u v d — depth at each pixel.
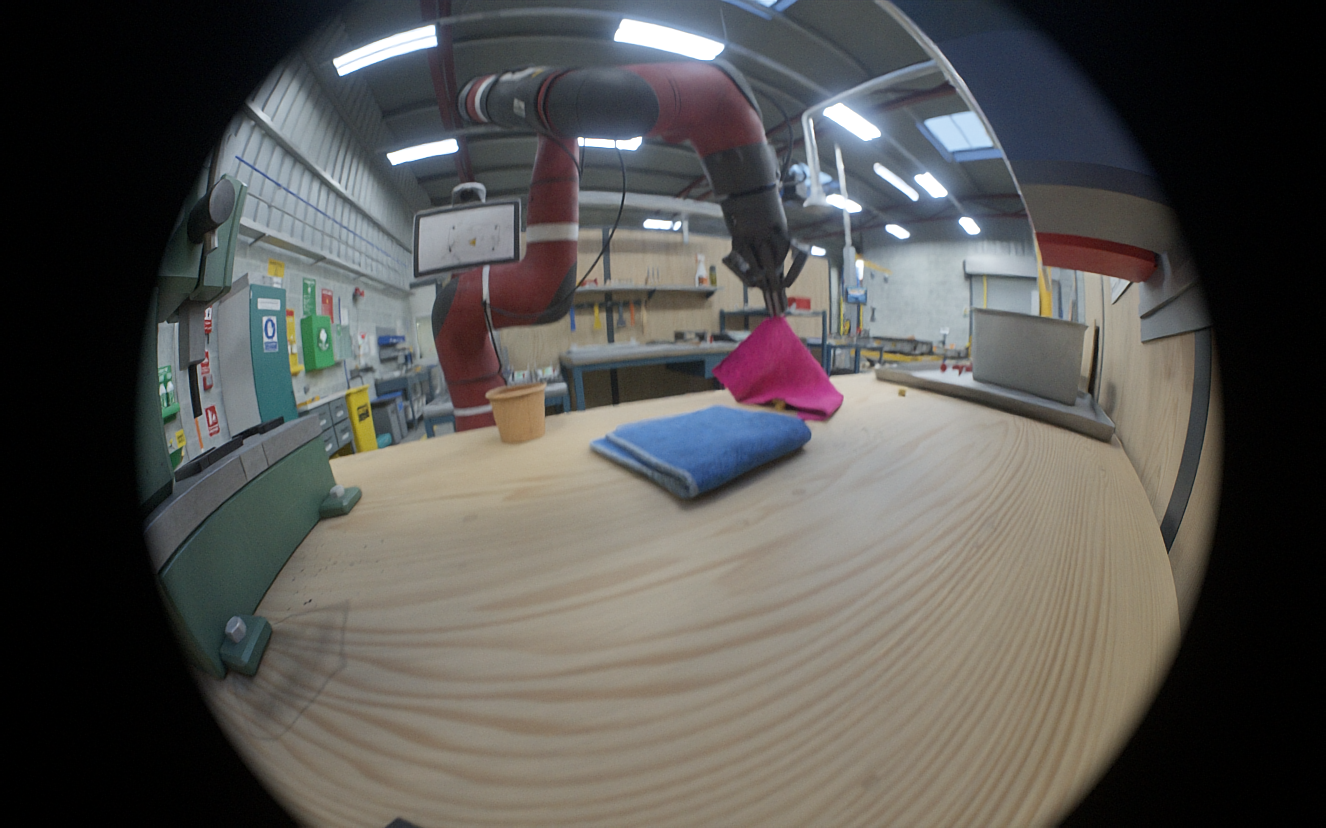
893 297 9.533
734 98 0.218
